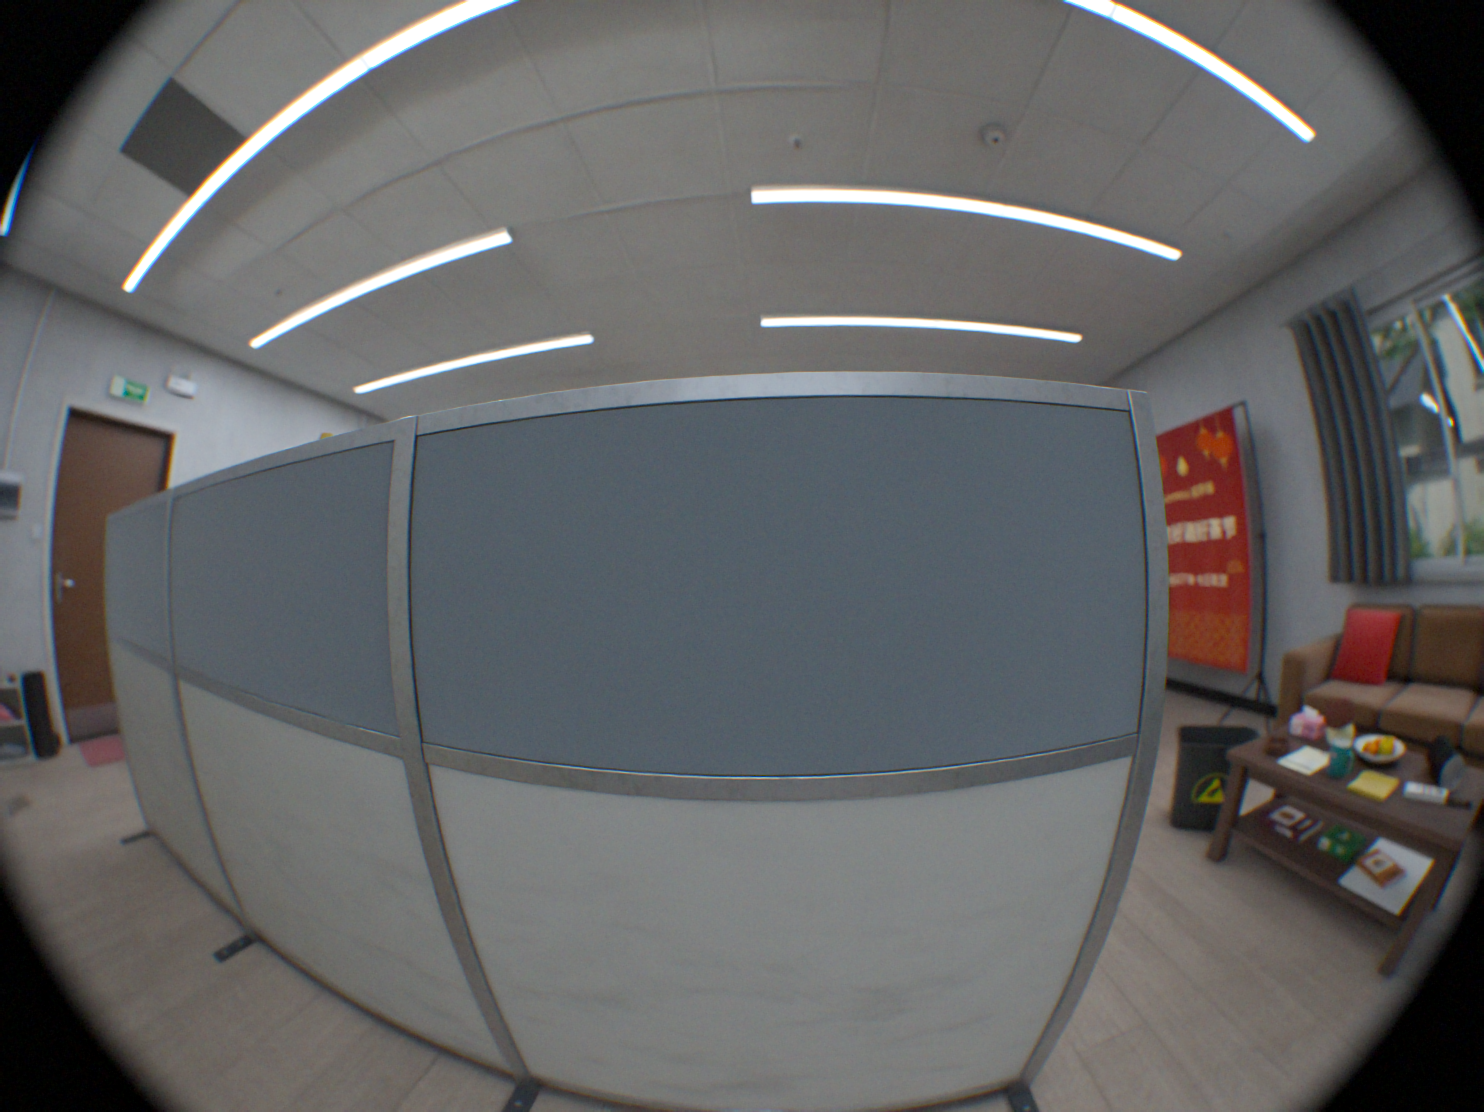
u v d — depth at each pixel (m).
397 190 1.364
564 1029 0.484
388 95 0.859
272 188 1.000
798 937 0.470
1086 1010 0.548
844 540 0.489
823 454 0.496
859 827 0.473
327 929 0.530
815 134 1.402
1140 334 2.559
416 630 0.526
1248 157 0.735
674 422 0.511
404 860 0.518
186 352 1.674
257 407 2.491
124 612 0.651
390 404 3.781
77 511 0.923
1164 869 0.934
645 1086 0.466
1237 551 1.905
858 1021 0.452
